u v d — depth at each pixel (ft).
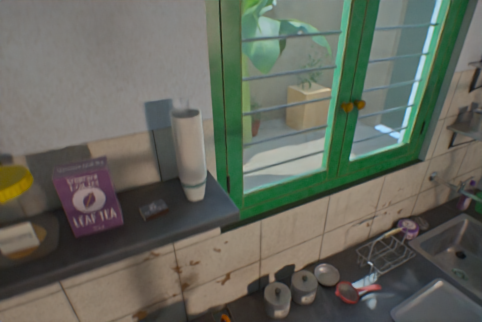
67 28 1.747
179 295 3.260
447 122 4.205
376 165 4.043
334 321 3.493
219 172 2.870
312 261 4.222
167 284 3.097
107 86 1.988
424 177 4.632
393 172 4.139
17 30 1.646
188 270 3.145
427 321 3.469
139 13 1.882
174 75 2.159
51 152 2.012
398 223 4.722
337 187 3.838
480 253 4.935
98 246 1.849
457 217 5.040
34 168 2.008
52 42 1.744
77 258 1.765
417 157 4.450
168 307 3.267
